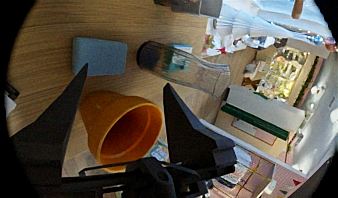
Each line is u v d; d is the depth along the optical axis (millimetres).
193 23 467
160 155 2003
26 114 210
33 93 209
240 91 4371
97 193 69
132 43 324
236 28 1003
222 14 1008
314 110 4239
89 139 214
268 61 6199
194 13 336
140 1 294
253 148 3023
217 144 105
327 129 2785
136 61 353
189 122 125
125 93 366
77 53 223
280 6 1645
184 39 464
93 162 1513
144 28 332
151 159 88
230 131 4903
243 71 5531
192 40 501
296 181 2511
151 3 317
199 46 553
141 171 90
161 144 2087
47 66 213
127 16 287
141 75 384
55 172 58
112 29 275
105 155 262
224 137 118
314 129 3604
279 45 2034
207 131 123
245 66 5476
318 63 5383
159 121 308
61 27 207
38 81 210
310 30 1518
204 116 3909
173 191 69
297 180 2512
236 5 1231
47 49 203
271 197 2984
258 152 2932
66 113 73
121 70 300
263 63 6212
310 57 5269
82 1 213
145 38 346
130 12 288
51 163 52
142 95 417
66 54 229
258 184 3115
